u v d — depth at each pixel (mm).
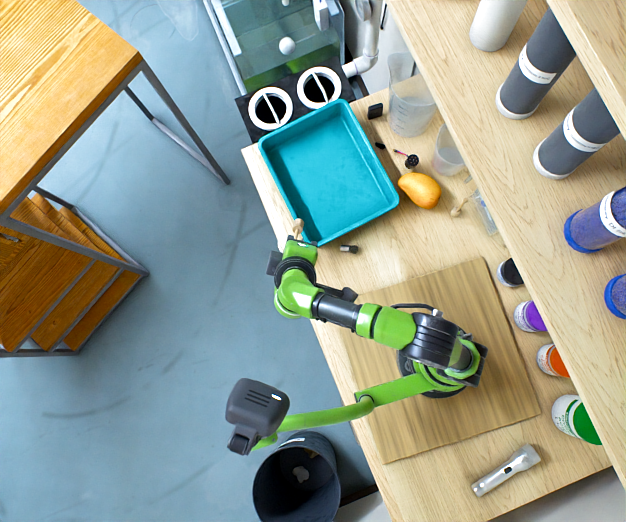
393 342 620
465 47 771
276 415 689
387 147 1234
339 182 1222
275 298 701
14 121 1210
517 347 1136
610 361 681
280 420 699
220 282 2120
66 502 2003
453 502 1089
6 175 1188
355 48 2042
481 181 734
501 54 766
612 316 691
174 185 2205
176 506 1978
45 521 1995
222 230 2158
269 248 2133
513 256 724
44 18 1253
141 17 2356
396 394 982
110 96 1249
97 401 2065
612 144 732
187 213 2180
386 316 618
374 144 1237
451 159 1219
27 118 1210
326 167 1230
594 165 728
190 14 2343
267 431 682
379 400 982
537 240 715
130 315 2118
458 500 1089
